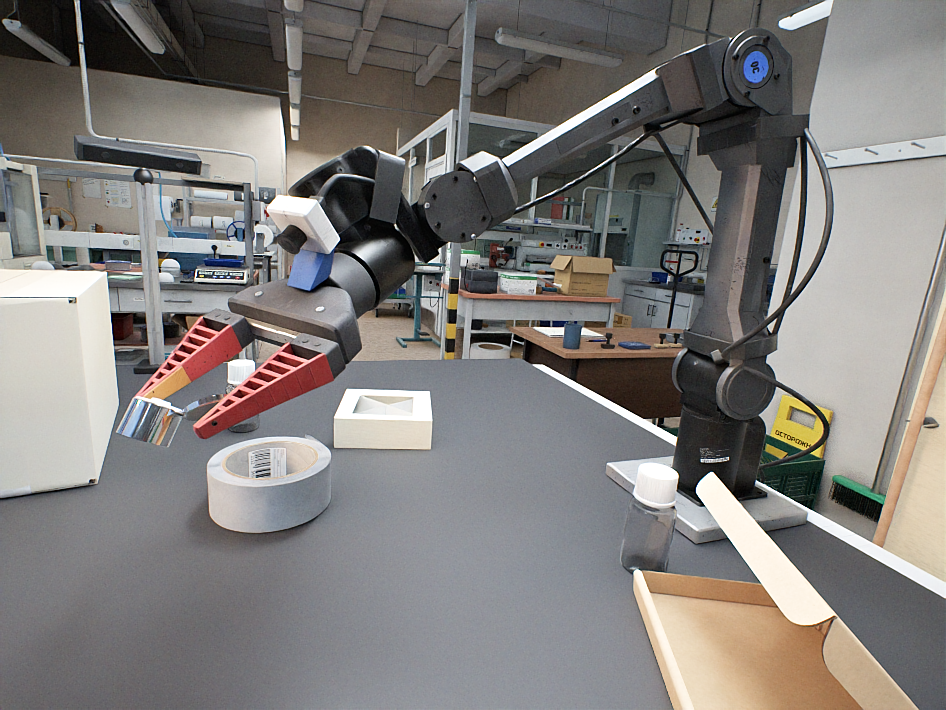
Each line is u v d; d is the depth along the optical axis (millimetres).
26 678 288
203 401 282
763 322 445
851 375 1946
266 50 10313
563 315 3917
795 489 1923
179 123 7007
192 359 321
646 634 354
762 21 5469
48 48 5780
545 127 5857
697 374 521
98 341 563
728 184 482
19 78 6359
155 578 375
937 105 1678
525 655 329
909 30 1752
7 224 2891
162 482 511
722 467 516
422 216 411
